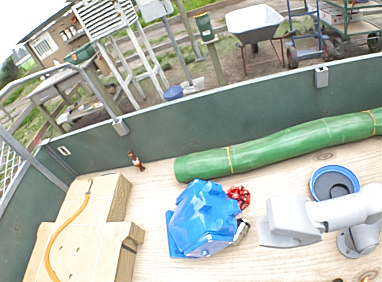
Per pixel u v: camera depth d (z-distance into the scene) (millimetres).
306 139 721
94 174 1173
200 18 1767
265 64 2427
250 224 679
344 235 510
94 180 962
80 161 1114
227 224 532
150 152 1025
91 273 612
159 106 836
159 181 965
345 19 1590
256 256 594
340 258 485
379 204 289
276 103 787
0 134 788
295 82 715
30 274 666
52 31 2231
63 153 1073
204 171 805
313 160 756
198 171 811
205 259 644
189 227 562
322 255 516
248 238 646
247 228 647
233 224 542
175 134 931
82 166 1147
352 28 1774
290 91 744
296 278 501
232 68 2620
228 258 621
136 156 1052
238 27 2435
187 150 1002
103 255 653
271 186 751
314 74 684
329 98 749
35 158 961
